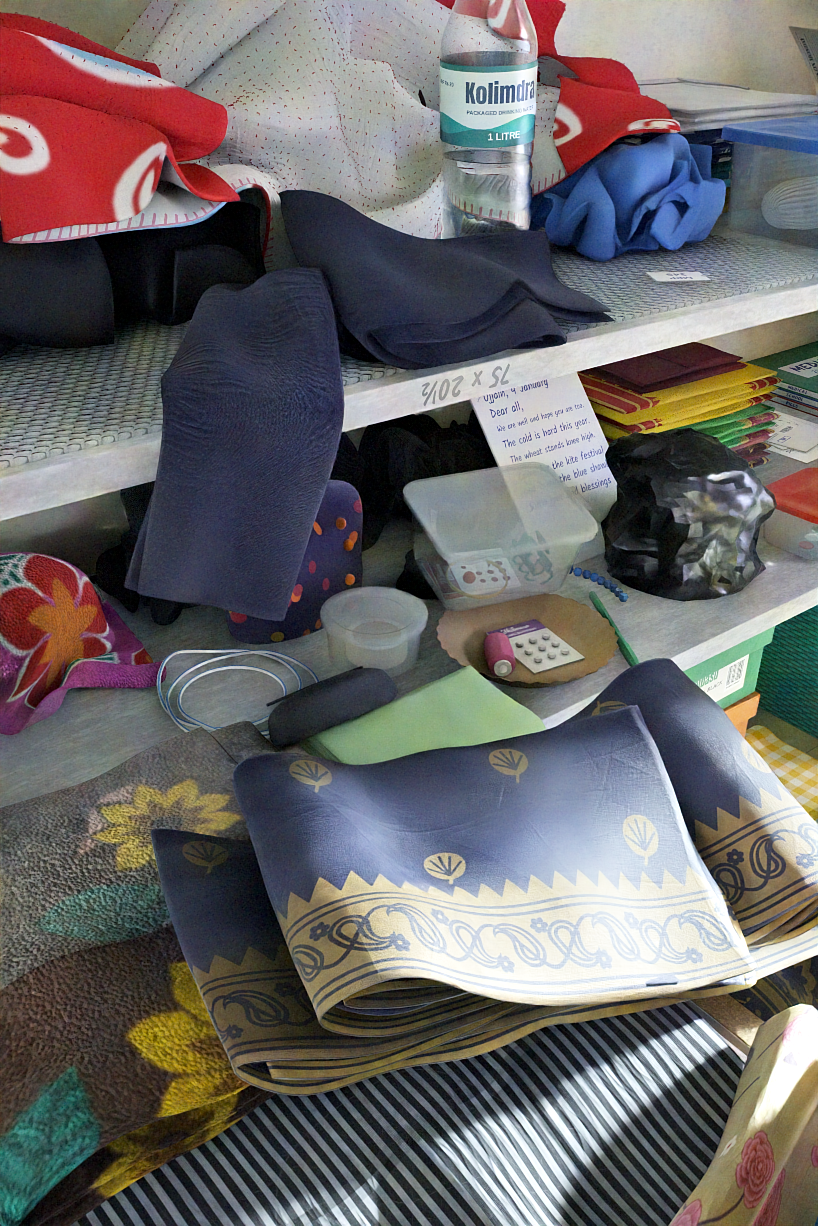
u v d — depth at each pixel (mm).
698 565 1221
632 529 1241
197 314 767
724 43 1563
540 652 1144
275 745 1012
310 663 1128
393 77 1017
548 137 1084
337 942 640
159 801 884
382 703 999
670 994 725
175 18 911
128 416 720
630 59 1469
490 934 680
